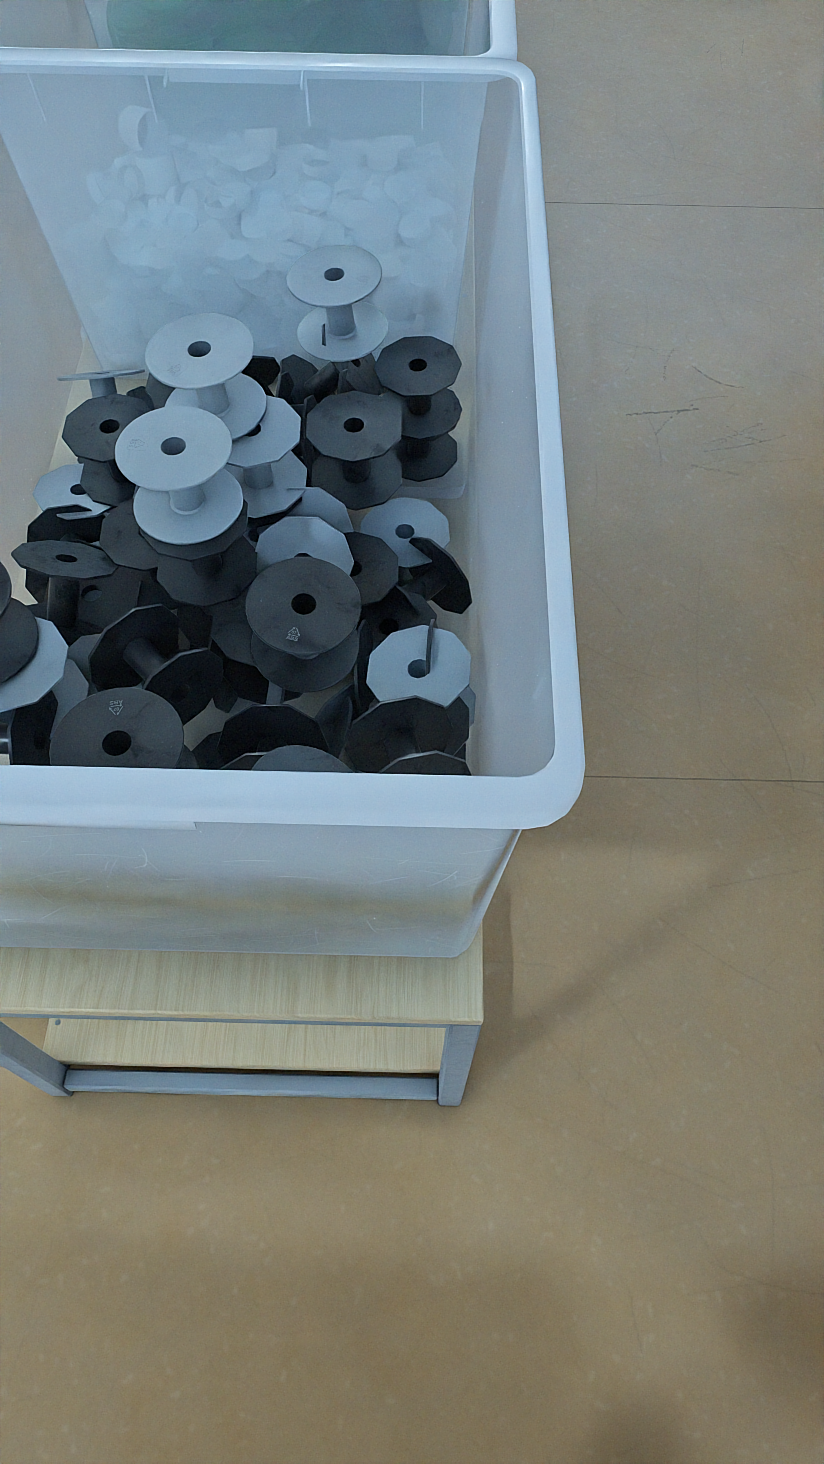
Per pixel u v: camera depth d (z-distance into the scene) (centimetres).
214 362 89.5
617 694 163.6
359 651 93.2
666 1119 130.7
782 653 167.9
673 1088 132.7
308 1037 128.3
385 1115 130.7
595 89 255.1
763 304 213.2
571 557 177.9
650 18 273.3
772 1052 135.1
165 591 103.4
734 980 140.0
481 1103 131.5
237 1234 123.6
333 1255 122.5
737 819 152.5
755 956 141.8
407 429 115.7
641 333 208.2
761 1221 124.8
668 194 232.7
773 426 194.8
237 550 97.2
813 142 243.9
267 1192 126.0
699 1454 112.8
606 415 195.9
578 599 173.3
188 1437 113.2
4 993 92.3
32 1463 111.9
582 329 208.6
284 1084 127.1
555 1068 133.8
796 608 172.7
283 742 88.6
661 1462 112.4
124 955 94.2
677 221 227.5
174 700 90.2
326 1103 131.4
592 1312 119.7
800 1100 132.0
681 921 144.3
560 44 266.0
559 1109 131.2
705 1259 122.6
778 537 180.7
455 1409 114.7
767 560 178.0
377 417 100.5
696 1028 136.6
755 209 230.1
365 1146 128.8
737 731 160.2
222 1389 115.5
